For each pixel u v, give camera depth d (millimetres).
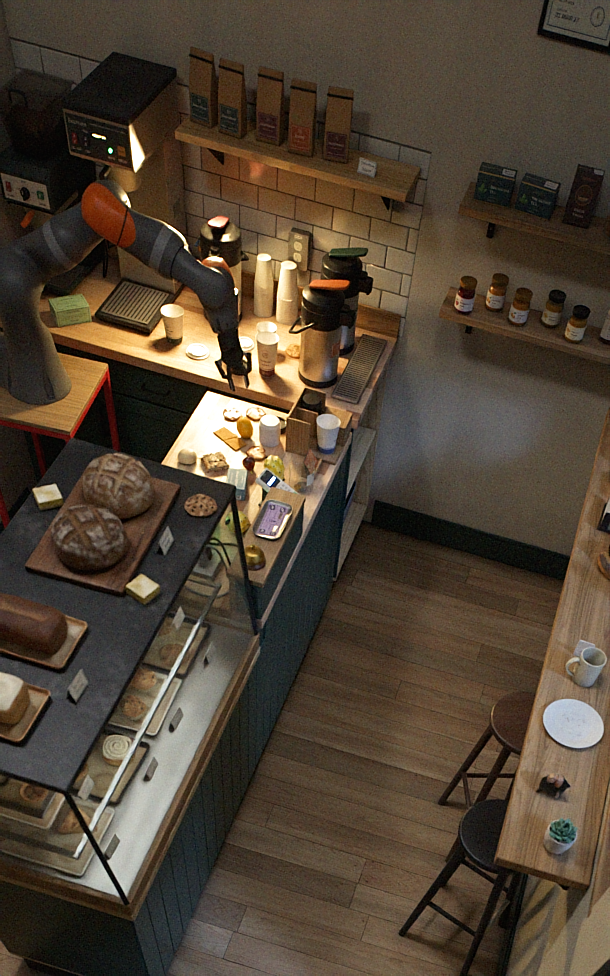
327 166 2935
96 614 2061
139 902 2386
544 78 2709
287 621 3191
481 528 4193
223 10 2789
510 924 3289
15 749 1864
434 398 3700
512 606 4184
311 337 3149
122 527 2088
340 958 3246
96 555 2047
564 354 3397
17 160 3036
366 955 3263
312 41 2792
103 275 3485
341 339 3366
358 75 2834
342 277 3161
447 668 3959
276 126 2911
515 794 2378
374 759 3682
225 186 3227
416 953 3288
